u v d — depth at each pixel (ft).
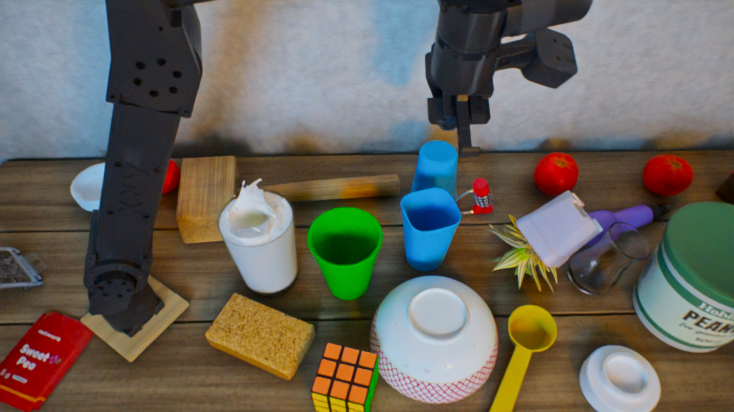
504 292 2.096
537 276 2.146
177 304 2.015
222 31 2.119
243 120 2.491
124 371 1.877
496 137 2.610
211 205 2.157
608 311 2.038
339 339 1.961
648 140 2.644
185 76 1.140
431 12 2.072
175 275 2.154
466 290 1.886
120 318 1.845
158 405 1.795
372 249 1.980
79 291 2.103
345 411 1.701
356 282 1.921
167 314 1.986
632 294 2.086
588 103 2.449
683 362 1.892
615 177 2.519
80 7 2.021
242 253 1.817
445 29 1.347
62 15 2.046
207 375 1.867
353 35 2.147
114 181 1.384
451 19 1.297
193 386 1.840
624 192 2.454
